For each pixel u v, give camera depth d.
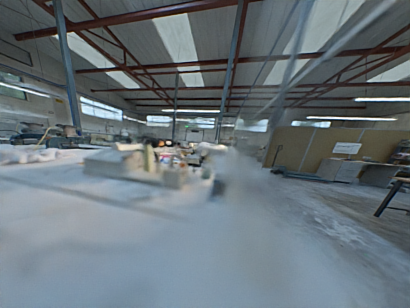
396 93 4.515
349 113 6.060
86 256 0.193
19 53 3.619
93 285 0.156
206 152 0.931
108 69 4.628
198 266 0.071
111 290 0.153
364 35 2.616
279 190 1.992
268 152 3.475
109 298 0.145
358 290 0.065
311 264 0.078
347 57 3.190
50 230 0.237
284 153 0.058
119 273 0.172
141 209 0.336
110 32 2.961
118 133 7.596
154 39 3.203
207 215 0.121
